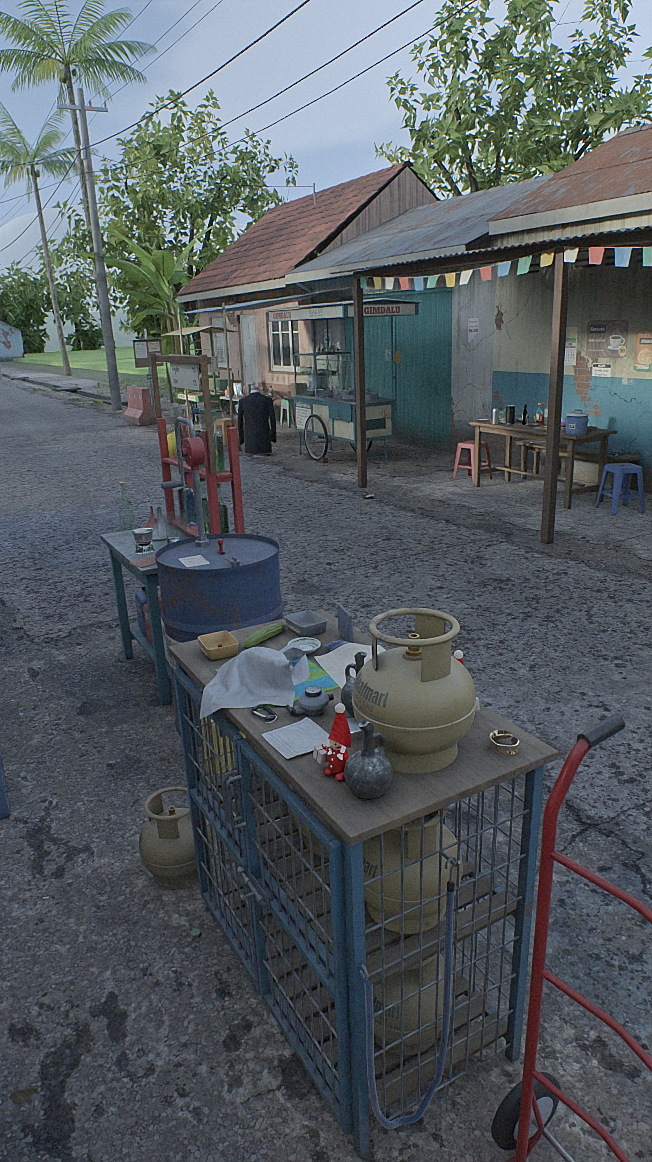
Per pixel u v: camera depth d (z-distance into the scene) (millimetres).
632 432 7989
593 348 8214
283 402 14238
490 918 1692
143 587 4327
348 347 12718
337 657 2084
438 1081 1692
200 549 3515
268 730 1729
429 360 10870
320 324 13212
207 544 3566
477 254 6344
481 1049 1834
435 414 11018
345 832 1371
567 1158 1573
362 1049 1580
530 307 8893
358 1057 1581
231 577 3181
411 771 1538
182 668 2206
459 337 10104
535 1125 1652
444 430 10908
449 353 10460
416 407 11375
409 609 1606
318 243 13100
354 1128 1683
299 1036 1920
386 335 11669
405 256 9960
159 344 16760
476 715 1755
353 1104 1657
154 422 15757
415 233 11147
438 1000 1800
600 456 7537
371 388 12324
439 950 1632
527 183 11034
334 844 1422
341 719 1497
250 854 1889
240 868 1941
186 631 3271
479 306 9647
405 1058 1852
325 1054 1867
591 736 1295
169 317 19570
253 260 15246
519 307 9047
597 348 8167
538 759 1570
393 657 1555
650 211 7264
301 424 10968
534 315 8865
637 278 7552
